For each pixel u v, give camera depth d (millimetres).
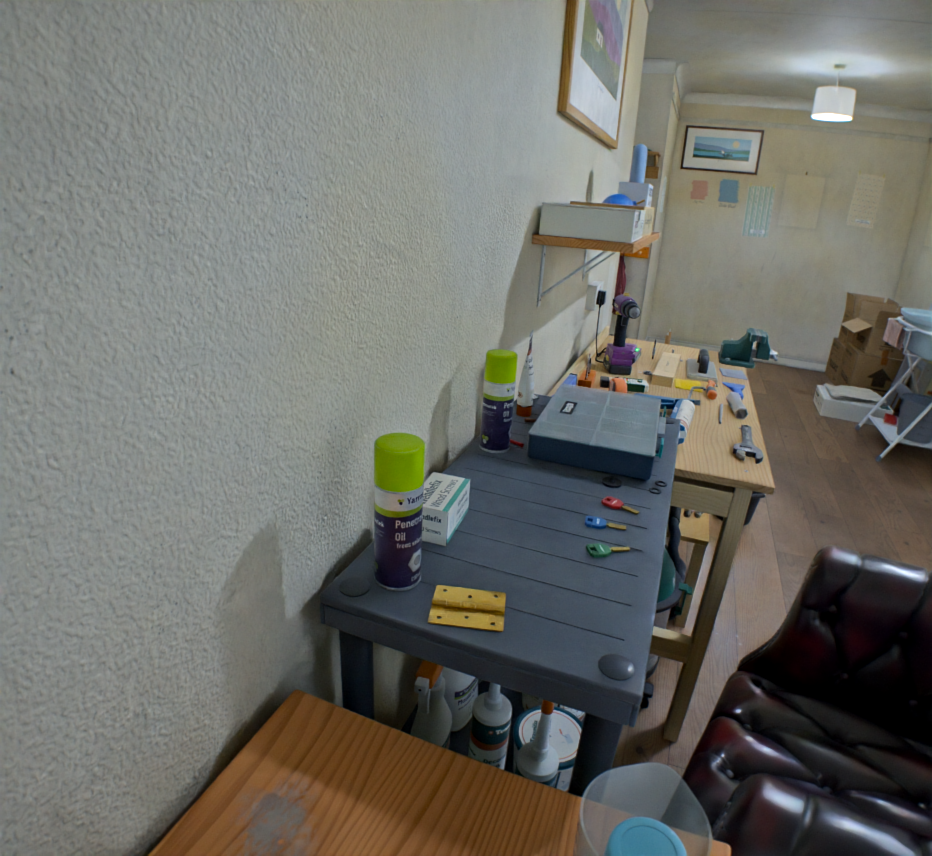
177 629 461
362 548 756
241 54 408
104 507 376
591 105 1495
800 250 5211
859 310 4774
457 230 854
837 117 3751
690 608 2085
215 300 439
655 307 5887
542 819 487
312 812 481
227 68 399
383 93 597
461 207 852
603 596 632
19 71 268
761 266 5386
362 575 646
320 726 568
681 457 1320
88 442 357
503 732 723
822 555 1082
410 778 520
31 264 300
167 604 446
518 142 1039
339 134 542
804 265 5238
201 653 493
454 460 1033
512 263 1140
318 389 595
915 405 3370
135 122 341
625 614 605
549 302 1503
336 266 583
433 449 928
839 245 5068
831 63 3547
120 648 407
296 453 579
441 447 960
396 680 963
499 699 722
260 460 527
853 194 4890
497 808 496
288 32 447
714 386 1868
